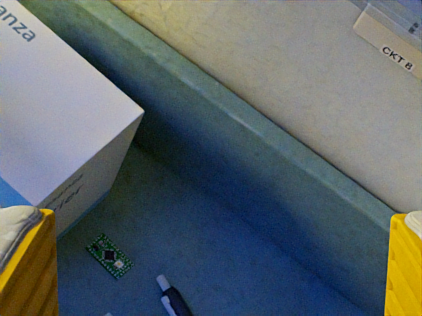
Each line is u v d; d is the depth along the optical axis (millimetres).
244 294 694
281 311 696
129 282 671
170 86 661
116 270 671
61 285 655
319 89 613
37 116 581
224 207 723
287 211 683
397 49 549
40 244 154
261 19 600
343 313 711
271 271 710
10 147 565
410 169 617
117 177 711
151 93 678
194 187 727
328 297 714
